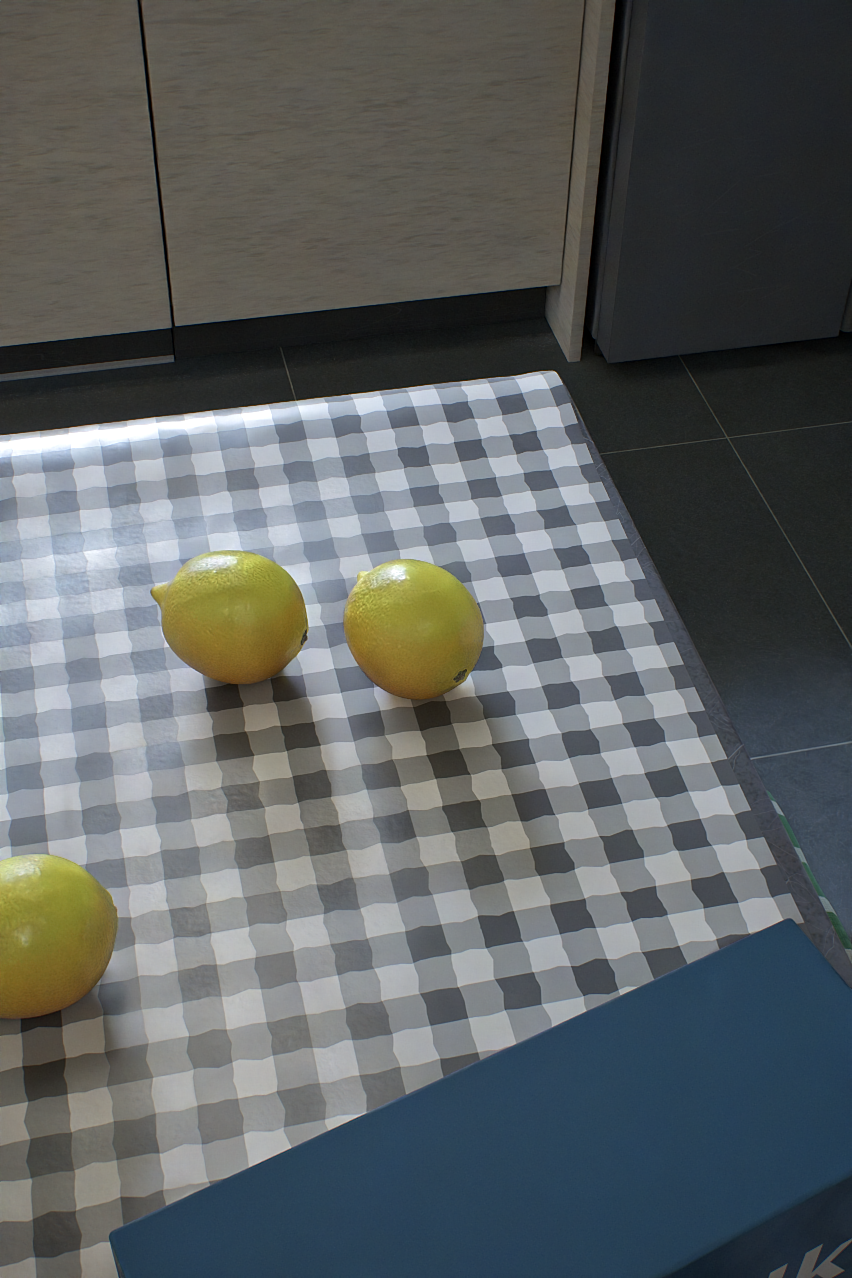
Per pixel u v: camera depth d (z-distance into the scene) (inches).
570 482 33.98
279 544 32.38
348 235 93.82
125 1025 24.41
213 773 28.03
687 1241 15.18
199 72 85.24
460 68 88.39
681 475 92.83
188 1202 15.36
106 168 87.70
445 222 94.69
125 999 24.74
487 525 32.93
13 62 82.68
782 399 98.35
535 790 27.90
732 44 85.22
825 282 97.24
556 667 30.05
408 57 87.29
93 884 24.04
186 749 28.41
